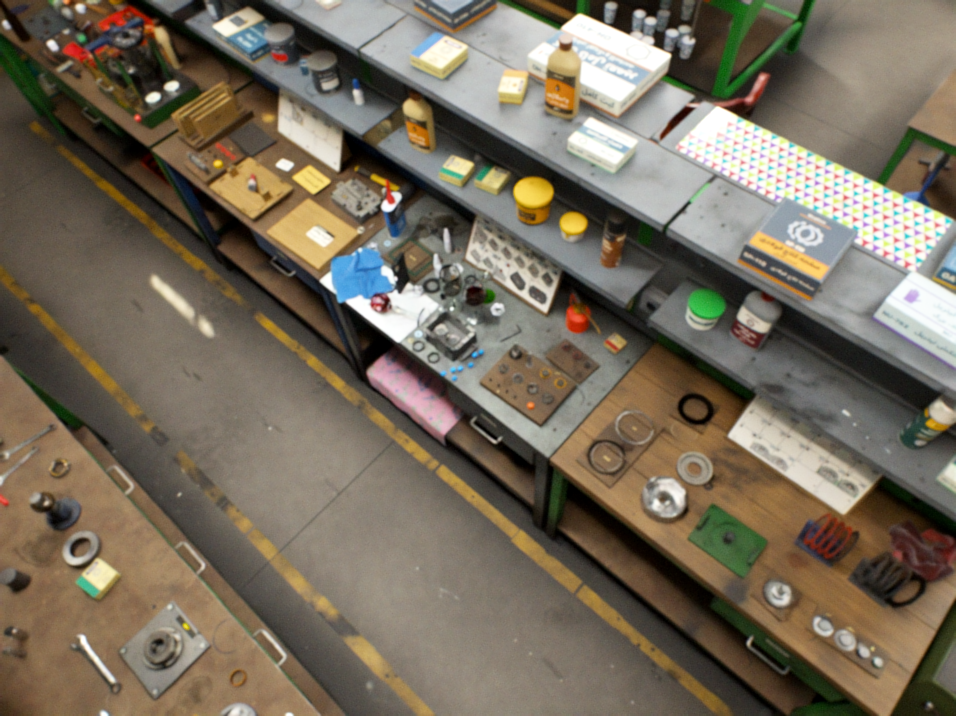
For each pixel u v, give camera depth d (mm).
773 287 1668
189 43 3567
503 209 2294
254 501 3219
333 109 2588
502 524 3107
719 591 2072
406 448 3318
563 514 2891
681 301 2073
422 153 2447
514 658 2822
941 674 1866
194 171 3044
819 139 4238
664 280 2274
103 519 2276
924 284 1567
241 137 3172
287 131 3141
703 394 2405
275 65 2737
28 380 2847
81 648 2065
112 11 3743
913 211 1764
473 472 3241
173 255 4009
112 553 2216
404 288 2687
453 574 3005
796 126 4305
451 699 2756
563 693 2748
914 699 2012
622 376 2457
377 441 3345
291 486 3248
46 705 1997
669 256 2175
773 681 2536
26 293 3915
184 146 3174
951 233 1725
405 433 3360
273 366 3591
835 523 2034
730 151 1903
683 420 2345
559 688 2758
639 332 2547
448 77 2123
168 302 3836
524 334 2566
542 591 2951
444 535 3094
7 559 2222
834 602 2038
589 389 2436
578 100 1968
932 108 3183
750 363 1954
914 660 1950
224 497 3235
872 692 1915
